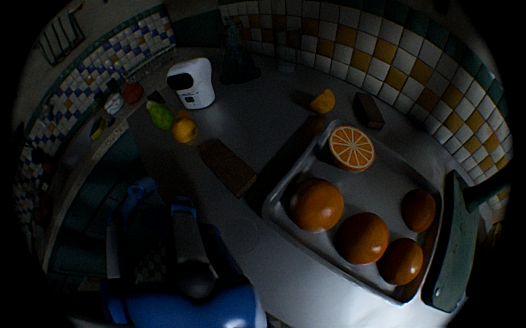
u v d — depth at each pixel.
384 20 0.150
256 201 0.200
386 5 0.121
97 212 0.380
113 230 0.061
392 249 0.122
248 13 0.345
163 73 0.510
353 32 0.222
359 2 0.156
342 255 0.141
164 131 0.297
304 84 0.336
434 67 0.128
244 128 0.273
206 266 0.054
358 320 0.085
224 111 0.305
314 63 0.364
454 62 0.078
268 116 0.284
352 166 0.168
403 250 0.106
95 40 0.312
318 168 0.214
